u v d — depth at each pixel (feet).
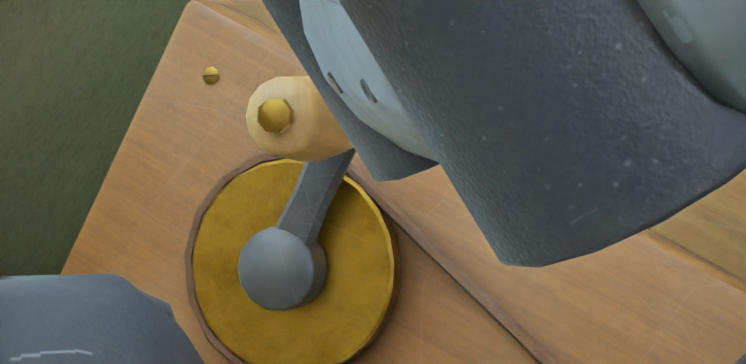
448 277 1.911
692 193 0.412
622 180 0.411
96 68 2.662
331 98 0.578
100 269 2.030
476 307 1.902
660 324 1.845
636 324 1.852
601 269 1.863
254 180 1.945
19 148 2.571
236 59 1.981
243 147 1.979
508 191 0.425
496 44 0.407
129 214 2.019
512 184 0.423
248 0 2.082
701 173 0.411
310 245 1.887
